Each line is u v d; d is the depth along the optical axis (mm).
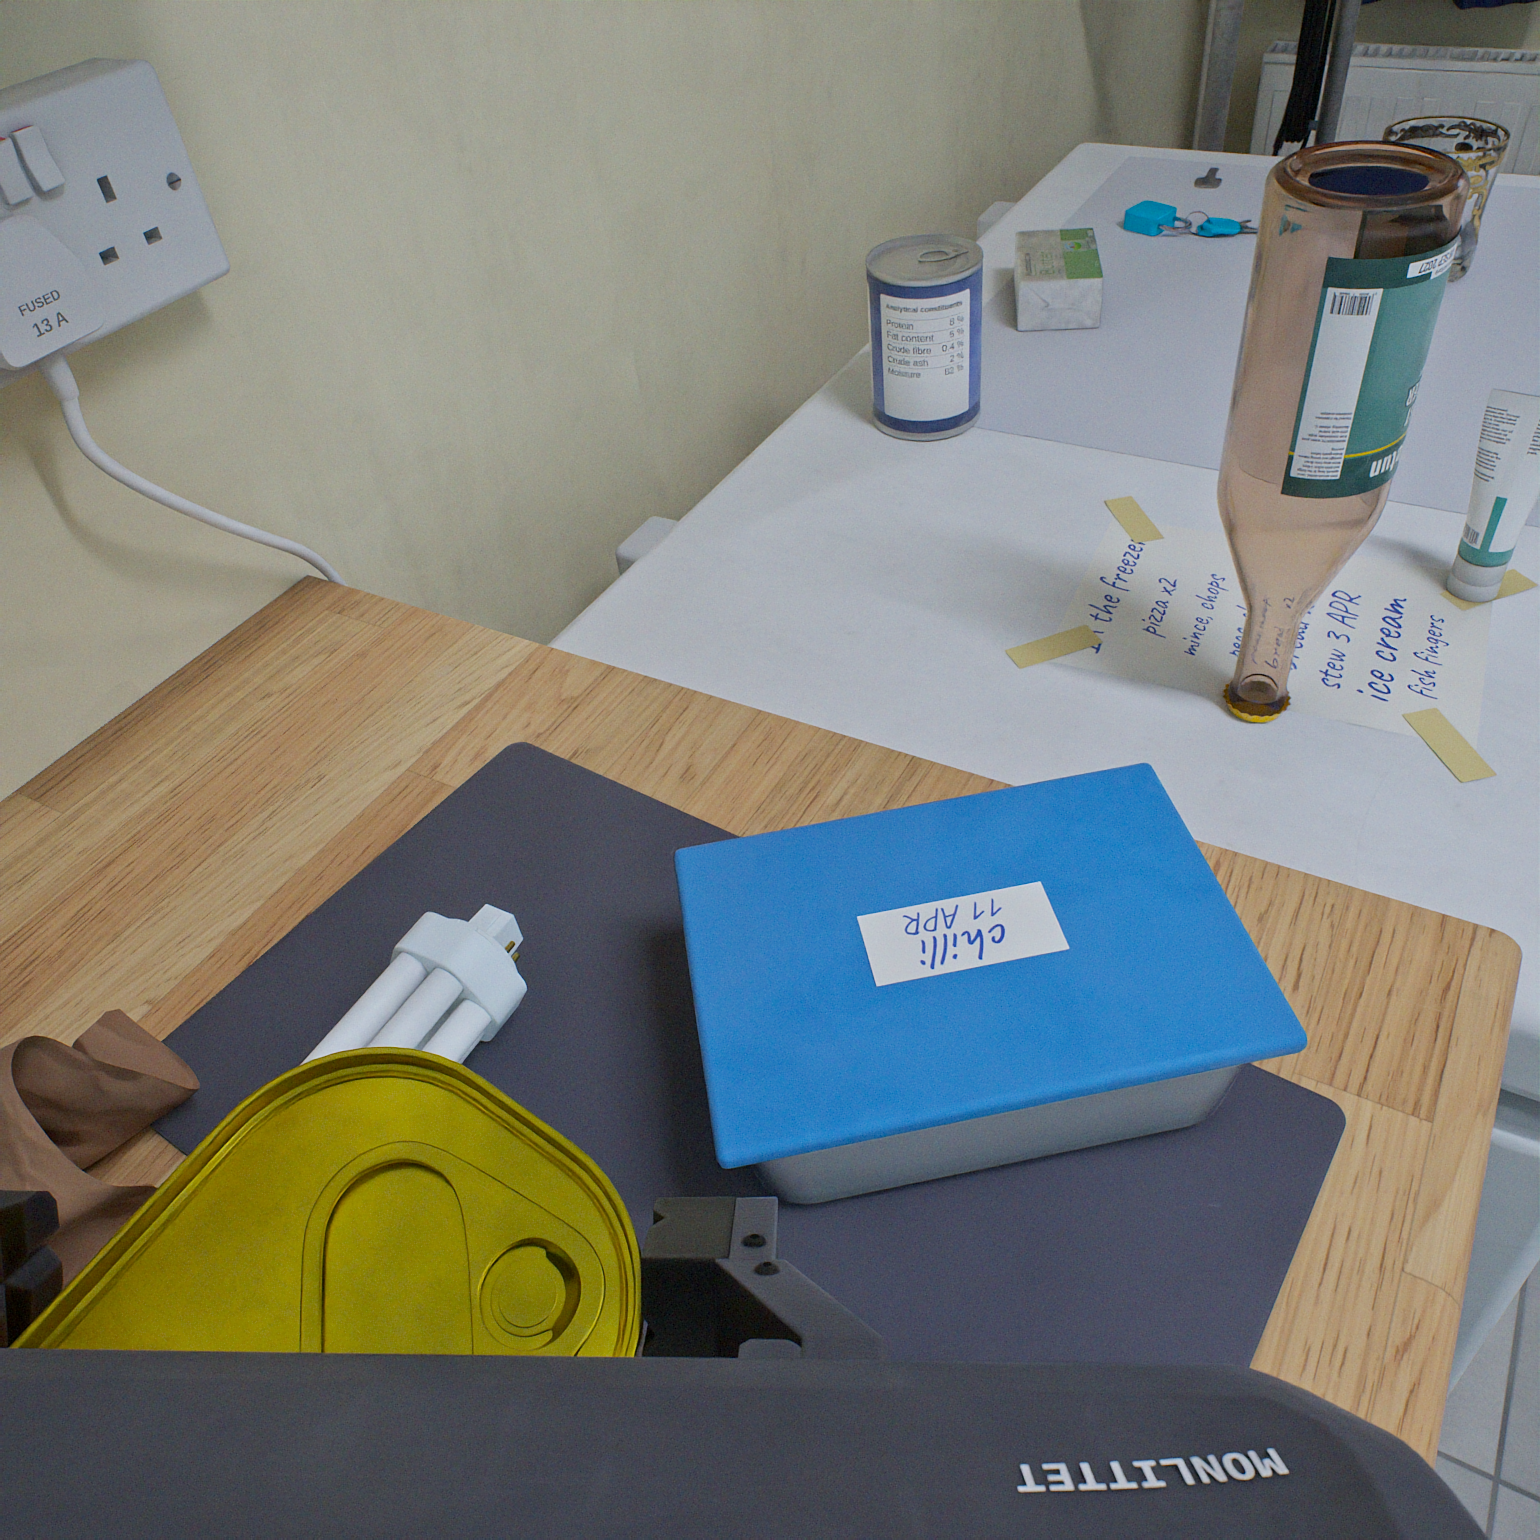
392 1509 84
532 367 799
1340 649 655
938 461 832
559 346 816
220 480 621
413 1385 97
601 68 779
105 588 583
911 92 1145
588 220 807
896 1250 375
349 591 668
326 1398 96
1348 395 479
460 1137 153
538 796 535
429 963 418
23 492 538
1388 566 704
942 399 832
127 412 569
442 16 663
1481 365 862
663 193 867
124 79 494
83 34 509
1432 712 614
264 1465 88
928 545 760
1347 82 1758
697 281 931
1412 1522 80
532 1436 92
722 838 507
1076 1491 86
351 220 647
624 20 786
